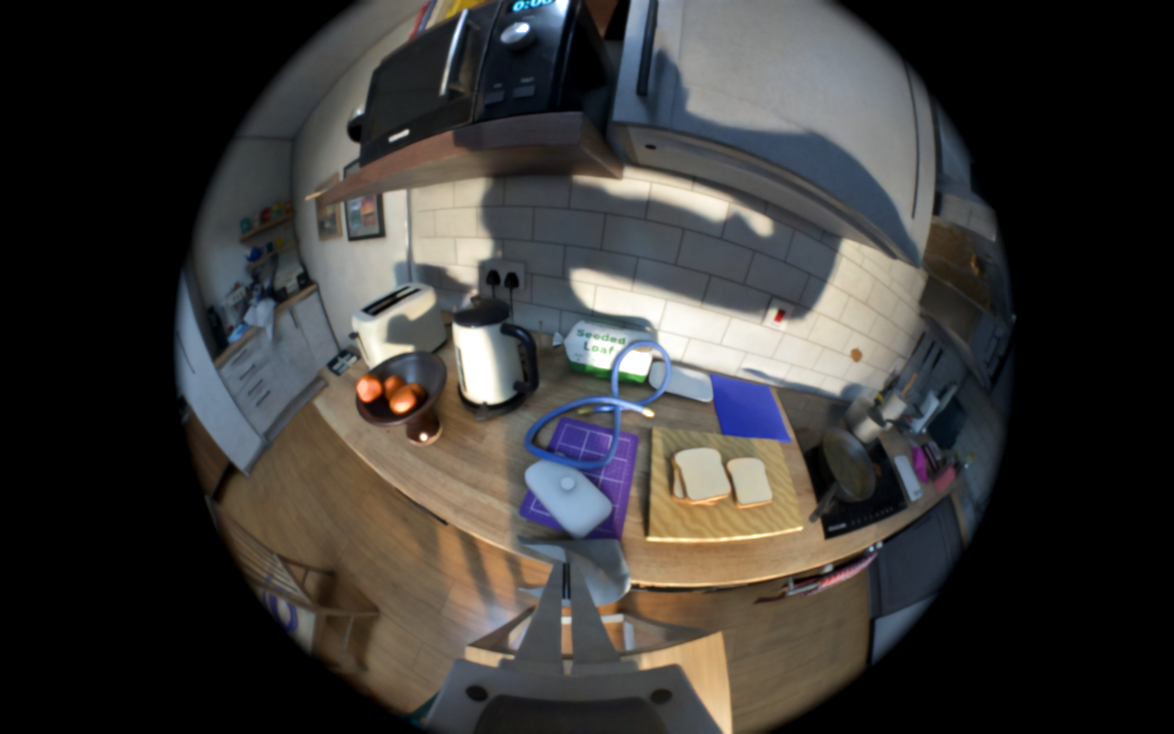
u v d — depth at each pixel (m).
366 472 0.916
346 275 0.907
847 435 0.447
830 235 0.411
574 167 0.355
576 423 0.510
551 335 0.791
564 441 0.467
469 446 0.420
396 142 0.214
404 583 0.513
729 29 0.081
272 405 0.648
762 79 0.122
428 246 0.701
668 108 0.183
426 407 0.316
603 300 0.688
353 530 0.594
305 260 0.968
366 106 0.155
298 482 0.564
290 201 0.594
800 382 0.672
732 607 0.597
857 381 0.594
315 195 0.237
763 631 0.410
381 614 0.297
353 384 0.457
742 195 0.447
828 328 0.546
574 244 0.616
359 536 0.588
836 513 0.291
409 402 0.307
